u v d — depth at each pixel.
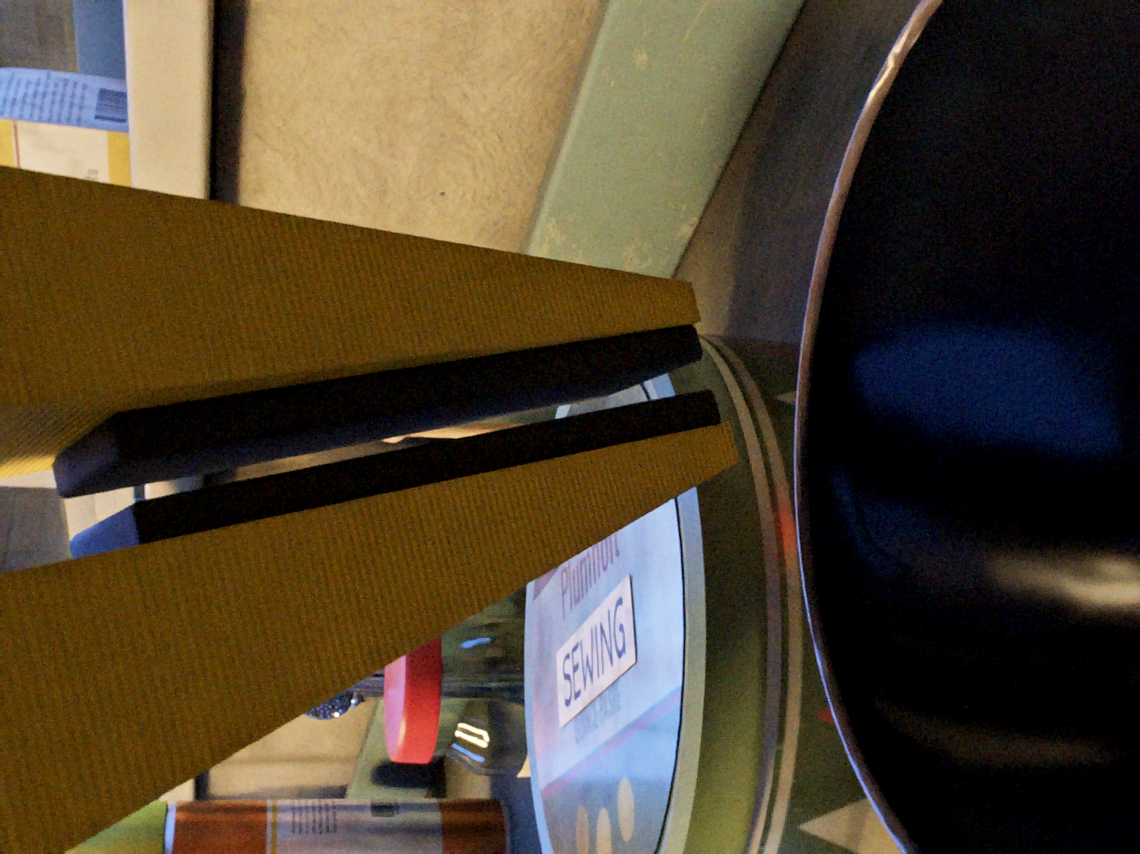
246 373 0.052
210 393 0.054
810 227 0.394
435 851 0.720
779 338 0.411
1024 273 0.194
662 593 0.300
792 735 0.281
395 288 0.058
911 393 0.197
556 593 0.397
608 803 0.332
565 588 0.386
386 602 0.054
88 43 0.545
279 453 0.063
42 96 0.475
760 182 0.434
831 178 0.381
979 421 0.198
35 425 0.051
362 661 0.053
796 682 0.281
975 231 0.191
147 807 0.705
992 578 0.193
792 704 0.281
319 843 0.707
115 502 0.858
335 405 0.058
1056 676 0.185
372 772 0.982
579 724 0.363
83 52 0.548
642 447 0.066
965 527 0.196
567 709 0.374
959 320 0.196
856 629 0.185
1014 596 0.192
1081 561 0.194
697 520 0.285
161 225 0.051
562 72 0.452
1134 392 0.196
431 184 0.493
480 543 0.058
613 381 0.070
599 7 0.412
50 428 0.052
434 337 0.059
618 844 0.322
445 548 0.057
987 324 0.197
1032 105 0.178
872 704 0.178
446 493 0.057
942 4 0.161
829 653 0.181
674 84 0.428
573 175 0.460
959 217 0.190
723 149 0.455
